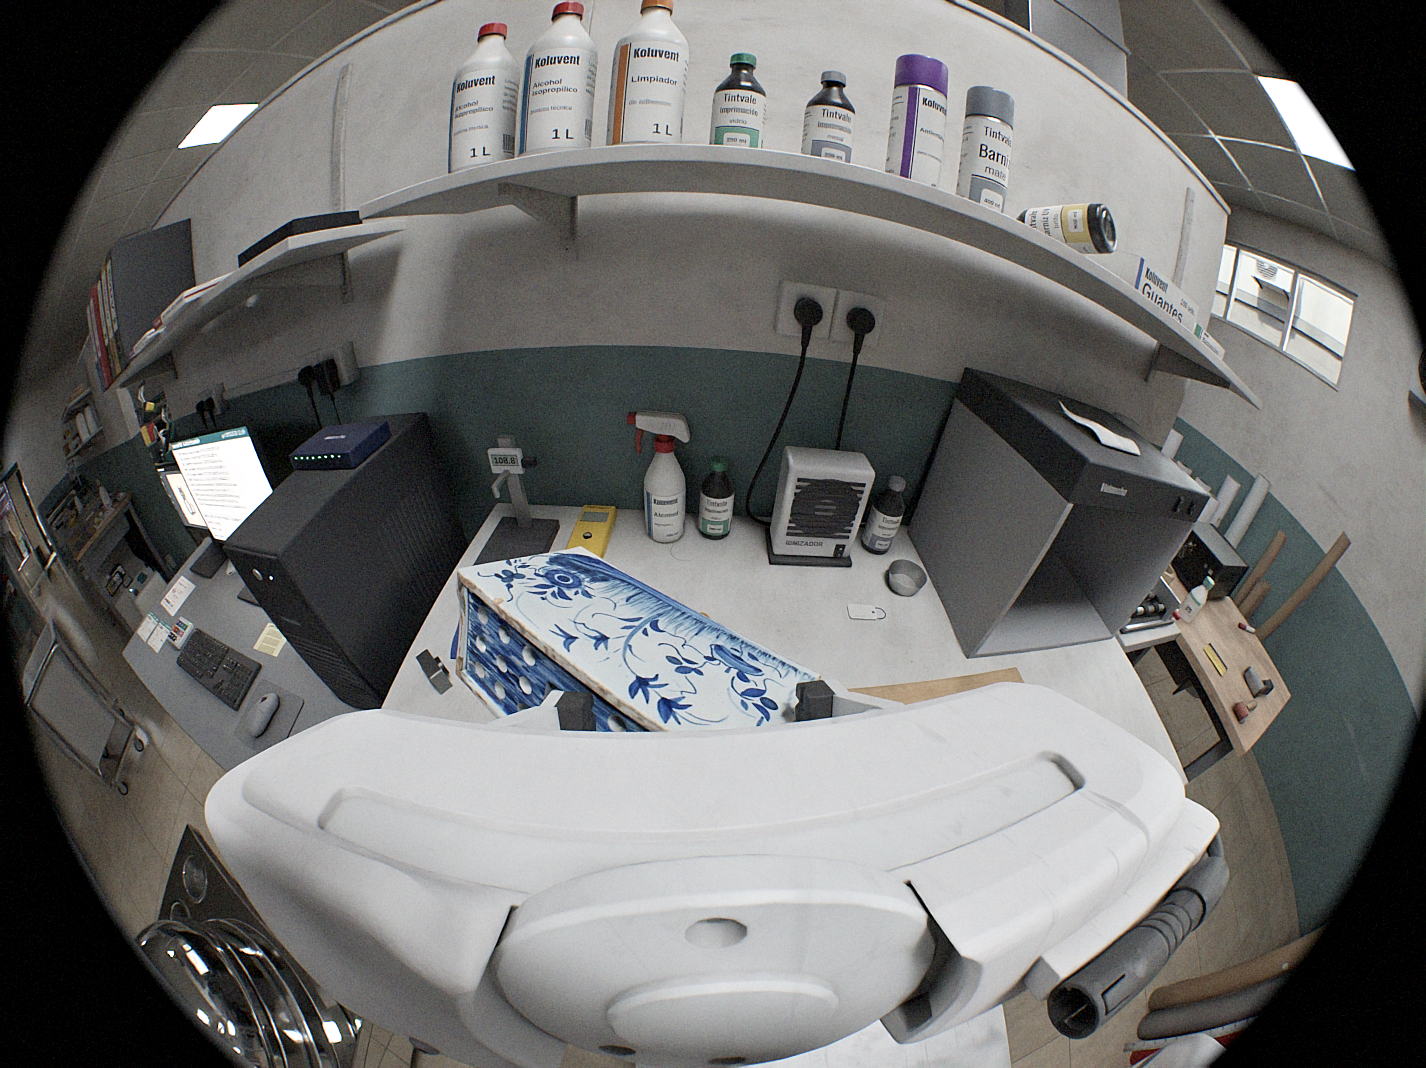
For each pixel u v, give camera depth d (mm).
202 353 442
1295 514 716
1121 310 409
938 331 585
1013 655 562
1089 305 509
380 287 496
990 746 68
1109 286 295
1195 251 352
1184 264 375
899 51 291
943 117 267
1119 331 526
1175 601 557
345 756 56
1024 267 477
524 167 257
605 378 645
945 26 238
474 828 51
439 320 555
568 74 239
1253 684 398
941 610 641
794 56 320
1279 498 845
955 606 609
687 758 77
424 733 75
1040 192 401
